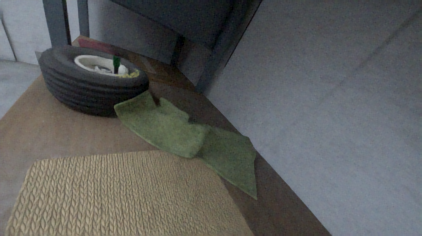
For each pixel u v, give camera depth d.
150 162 0.218
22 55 0.636
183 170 0.235
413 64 0.191
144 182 0.187
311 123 0.343
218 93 0.656
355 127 0.269
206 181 0.238
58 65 0.188
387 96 0.224
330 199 0.308
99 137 0.216
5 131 0.156
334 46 0.290
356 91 0.264
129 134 0.250
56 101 0.233
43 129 0.183
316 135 0.334
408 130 0.202
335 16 0.281
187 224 0.168
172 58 0.926
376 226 0.236
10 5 0.489
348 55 0.270
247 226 0.202
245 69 0.518
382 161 0.233
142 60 0.691
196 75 0.819
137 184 0.181
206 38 0.512
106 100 0.229
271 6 0.413
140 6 0.361
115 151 0.209
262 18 0.444
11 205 0.112
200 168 0.257
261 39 0.453
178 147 0.266
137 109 0.286
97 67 0.267
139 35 0.806
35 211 0.116
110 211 0.144
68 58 0.222
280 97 0.410
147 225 0.149
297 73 0.366
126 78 0.247
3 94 0.462
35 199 0.122
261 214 0.236
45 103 0.219
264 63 0.450
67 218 0.123
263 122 0.463
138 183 0.183
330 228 0.305
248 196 0.258
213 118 0.490
